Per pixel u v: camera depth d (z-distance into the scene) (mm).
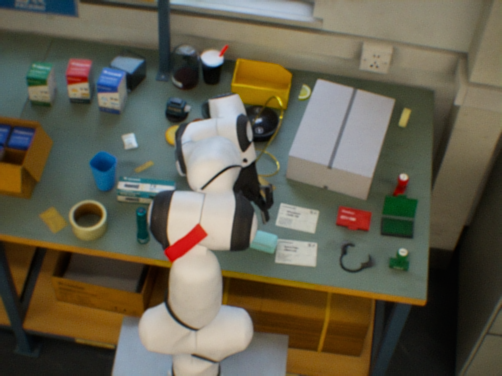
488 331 2775
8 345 3049
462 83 2575
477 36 2518
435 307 3248
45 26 2806
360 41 2650
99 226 2342
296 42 2690
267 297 2751
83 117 2620
